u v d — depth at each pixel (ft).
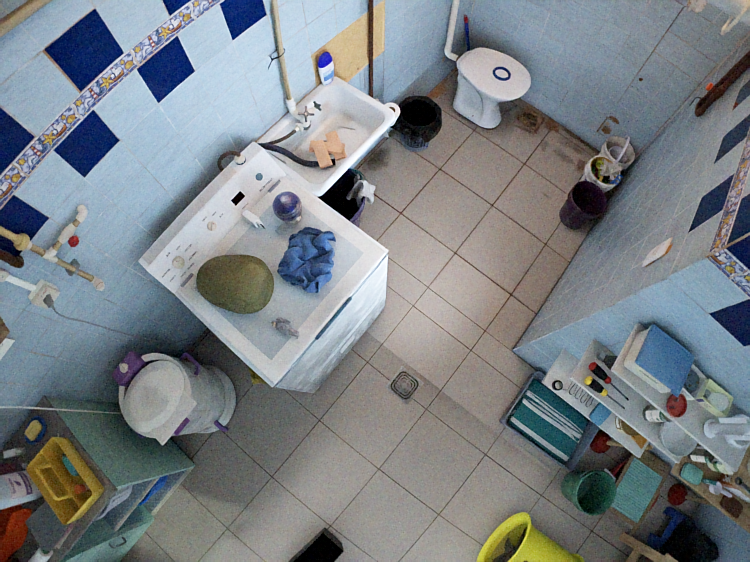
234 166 4.657
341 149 5.565
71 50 2.421
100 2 2.366
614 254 5.085
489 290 7.624
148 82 3.245
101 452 4.475
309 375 5.545
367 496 6.552
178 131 3.970
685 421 3.472
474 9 7.714
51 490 3.510
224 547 6.221
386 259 4.925
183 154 4.252
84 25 2.381
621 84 6.819
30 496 3.721
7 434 4.036
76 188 3.264
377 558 6.222
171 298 5.801
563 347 5.595
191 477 6.585
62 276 3.692
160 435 4.930
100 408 5.420
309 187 4.990
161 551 6.132
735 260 2.321
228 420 6.720
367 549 6.271
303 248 4.491
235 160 4.600
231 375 7.146
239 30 3.710
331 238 4.499
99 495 3.911
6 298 3.150
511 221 8.041
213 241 4.658
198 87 3.800
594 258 6.060
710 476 4.559
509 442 6.811
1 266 2.933
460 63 7.570
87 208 3.519
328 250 4.467
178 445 6.749
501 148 8.554
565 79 7.686
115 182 3.652
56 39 2.278
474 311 7.507
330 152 5.576
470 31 8.301
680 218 3.492
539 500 6.492
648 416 4.285
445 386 7.111
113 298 4.645
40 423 4.129
